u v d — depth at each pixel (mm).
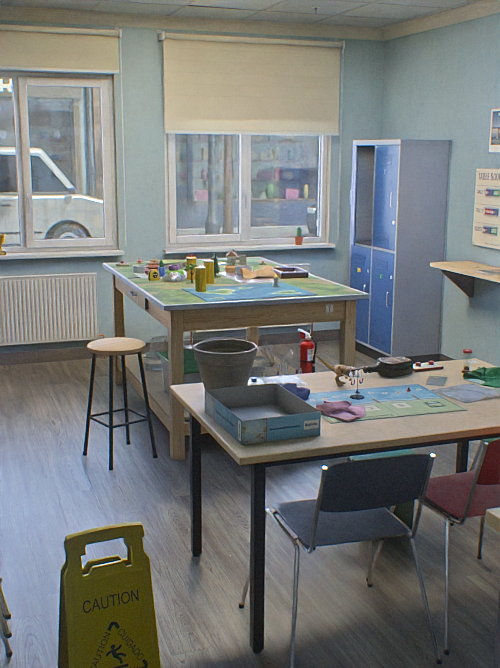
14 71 6493
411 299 6700
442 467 4682
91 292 6930
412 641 3016
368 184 7229
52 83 6582
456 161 6506
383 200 6699
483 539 3814
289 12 6468
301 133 7198
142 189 6954
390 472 2643
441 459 4804
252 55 6933
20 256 6645
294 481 4472
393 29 7169
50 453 4866
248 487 4389
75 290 6888
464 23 6288
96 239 6942
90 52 6495
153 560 3602
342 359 5019
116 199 6947
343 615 3183
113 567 2463
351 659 2907
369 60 7399
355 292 4961
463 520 2933
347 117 7437
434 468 4666
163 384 5472
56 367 6793
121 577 2467
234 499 4237
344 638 3032
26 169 6646
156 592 3341
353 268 7276
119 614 2466
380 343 6907
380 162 6703
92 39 6481
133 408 5724
